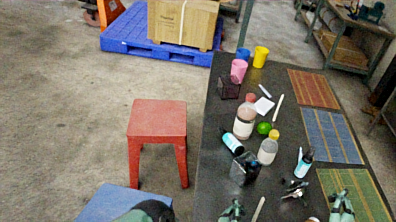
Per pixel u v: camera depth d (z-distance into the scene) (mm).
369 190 951
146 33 2338
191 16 2148
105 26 2237
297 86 1357
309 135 1082
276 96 1226
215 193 733
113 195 868
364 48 3621
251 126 910
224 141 875
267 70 1387
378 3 2895
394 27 3036
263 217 727
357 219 828
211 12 2162
